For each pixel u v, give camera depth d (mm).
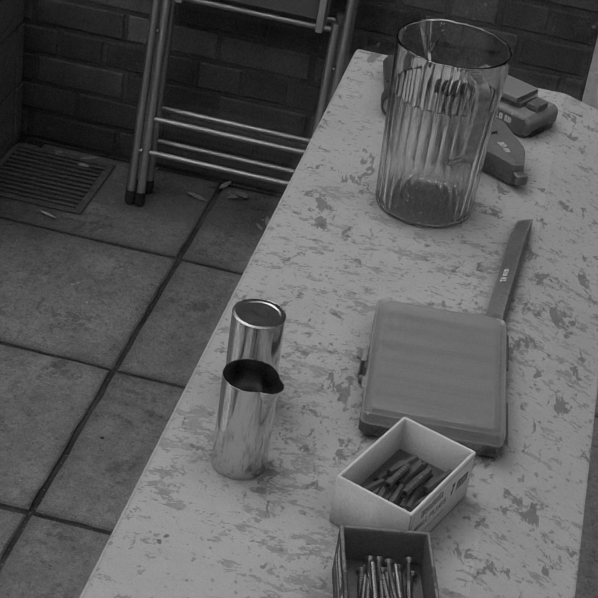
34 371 3115
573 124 2141
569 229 1900
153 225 3647
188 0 3520
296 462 1438
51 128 3896
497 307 1674
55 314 3290
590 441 1569
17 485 2823
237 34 3671
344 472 1355
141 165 3670
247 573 1306
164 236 3612
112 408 3048
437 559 1353
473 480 1451
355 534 1299
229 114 3770
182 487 1387
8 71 3711
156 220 3667
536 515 1441
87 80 3809
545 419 1567
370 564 1286
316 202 1852
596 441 3173
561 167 2023
